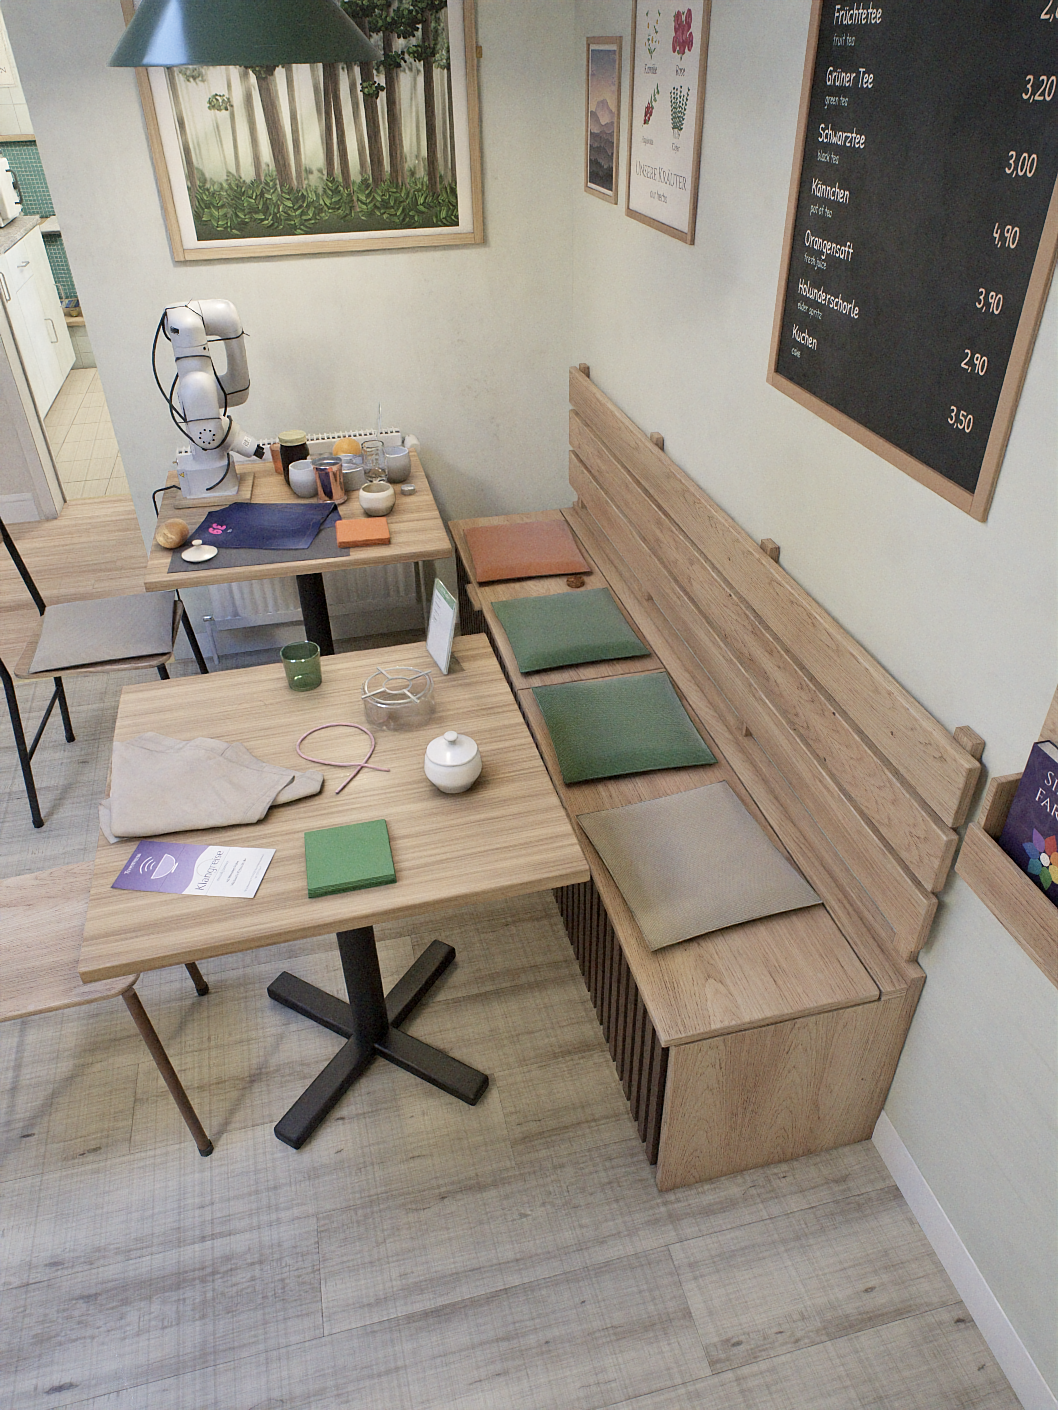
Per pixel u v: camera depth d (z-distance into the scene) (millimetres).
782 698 1824
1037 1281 1397
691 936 1634
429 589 3370
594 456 2796
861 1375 1504
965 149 1190
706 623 2149
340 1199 1747
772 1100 1660
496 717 1701
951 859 1404
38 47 2316
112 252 2586
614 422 2568
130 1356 1543
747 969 1597
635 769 2006
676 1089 1569
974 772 1309
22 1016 1549
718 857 1758
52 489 4268
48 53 2327
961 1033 1492
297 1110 1848
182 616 2715
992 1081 1432
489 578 2725
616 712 2140
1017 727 1262
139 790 1502
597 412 2703
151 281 2646
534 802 1510
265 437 2950
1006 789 1232
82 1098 1923
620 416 2525
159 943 1286
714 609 2085
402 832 1458
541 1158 1804
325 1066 1974
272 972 2176
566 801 1955
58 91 2371
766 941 1645
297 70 2451
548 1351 1539
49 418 5452
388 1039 1975
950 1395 1480
